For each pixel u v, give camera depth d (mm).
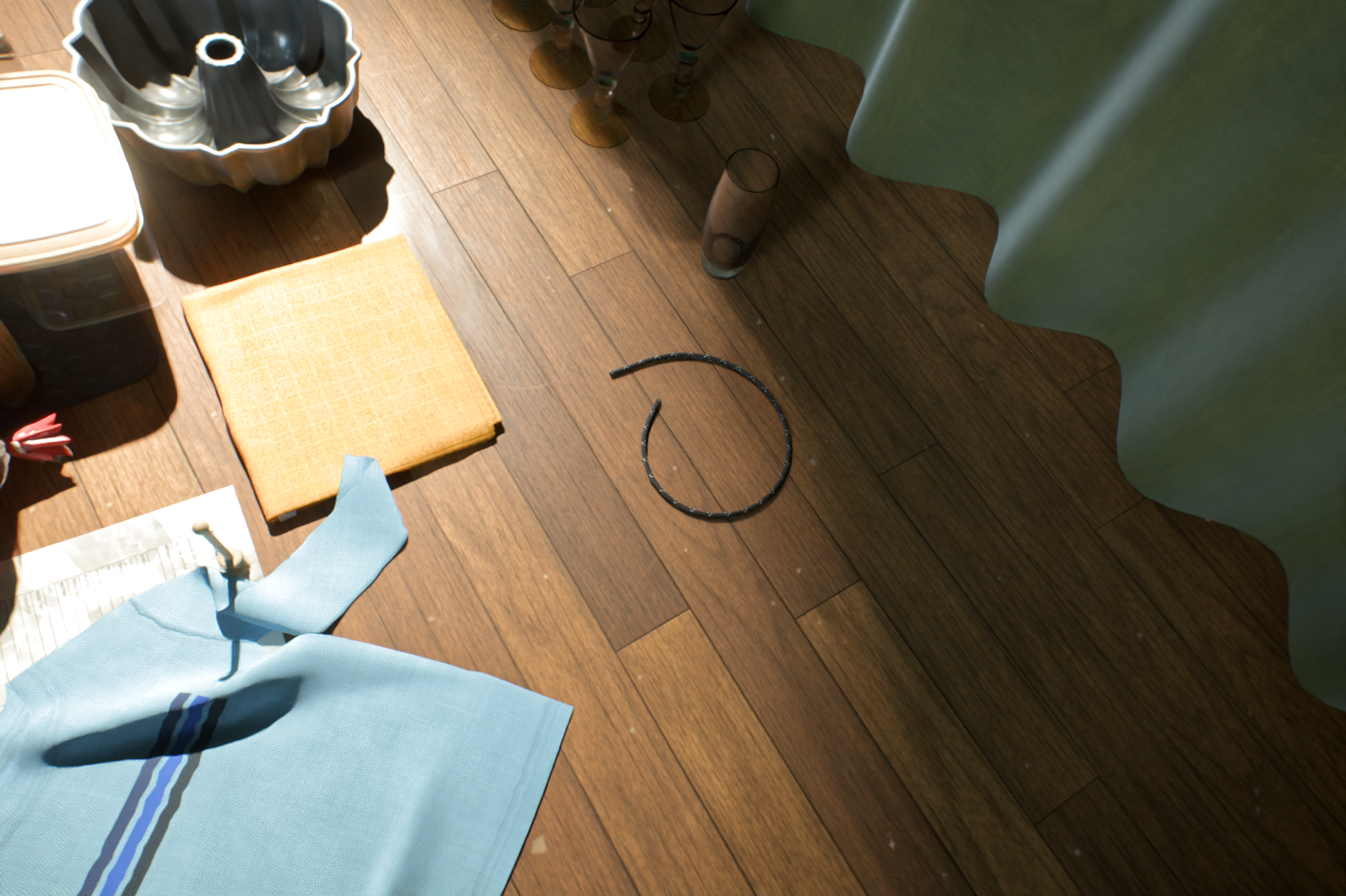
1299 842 897
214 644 827
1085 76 947
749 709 870
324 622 841
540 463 940
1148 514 1016
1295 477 883
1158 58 811
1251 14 709
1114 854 866
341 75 1070
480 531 903
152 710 777
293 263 992
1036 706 912
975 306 1097
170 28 1043
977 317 1091
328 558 870
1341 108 759
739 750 854
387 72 1112
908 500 982
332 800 790
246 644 830
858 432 1007
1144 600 974
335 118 981
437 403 934
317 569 865
